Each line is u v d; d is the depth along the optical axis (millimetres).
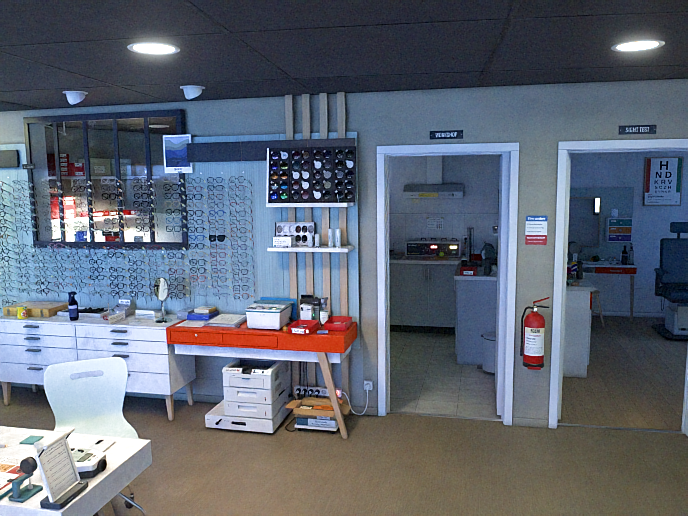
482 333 5873
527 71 3610
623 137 4022
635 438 4188
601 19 2434
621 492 3467
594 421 4498
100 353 4651
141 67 3317
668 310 7020
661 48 2986
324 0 2143
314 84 4005
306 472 3779
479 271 6128
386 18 2394
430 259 7108
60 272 5131
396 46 2900
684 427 4260
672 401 4867
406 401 4977
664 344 6541
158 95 4382
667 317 7053
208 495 3510
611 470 3734
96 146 6946
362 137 4425
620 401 4892
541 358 4201
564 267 4371
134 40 2689
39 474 2242
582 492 3478
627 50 3007
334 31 2592
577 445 4097
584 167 7769
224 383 4371
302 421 4394
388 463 3885
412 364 5979
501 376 4587
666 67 3504
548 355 4334
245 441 4245
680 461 3830
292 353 4310
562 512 3272
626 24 2514
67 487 2084
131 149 7346
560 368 4477
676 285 7086
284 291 4684
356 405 4726
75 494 2067
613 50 2995
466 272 5870
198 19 2365
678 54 3133
